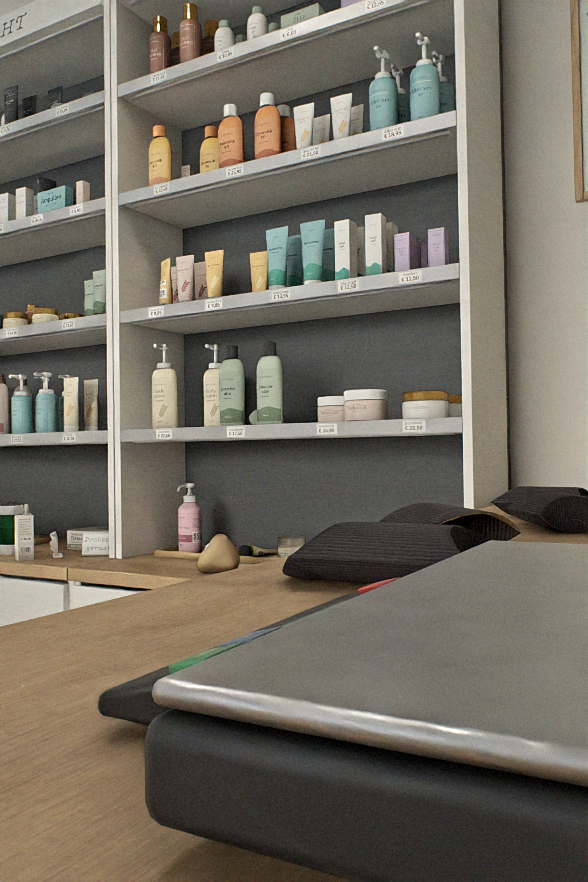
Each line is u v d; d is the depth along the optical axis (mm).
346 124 1537
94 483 2147
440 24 1506
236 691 162
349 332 1745
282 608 450
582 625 216
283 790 151
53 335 1922
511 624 219
